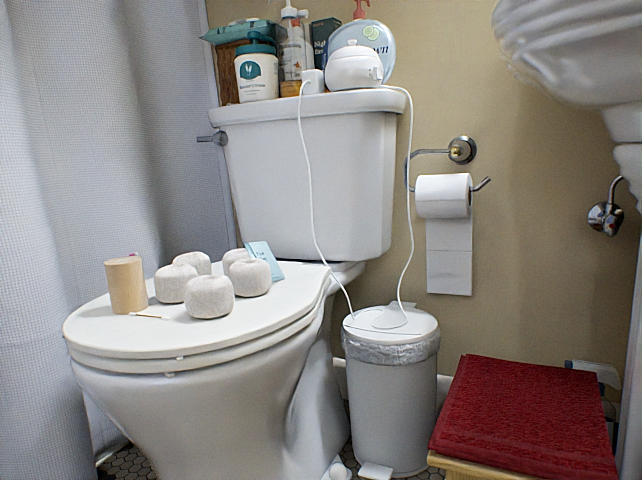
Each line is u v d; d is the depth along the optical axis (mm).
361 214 916
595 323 933
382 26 926
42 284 787
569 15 479
